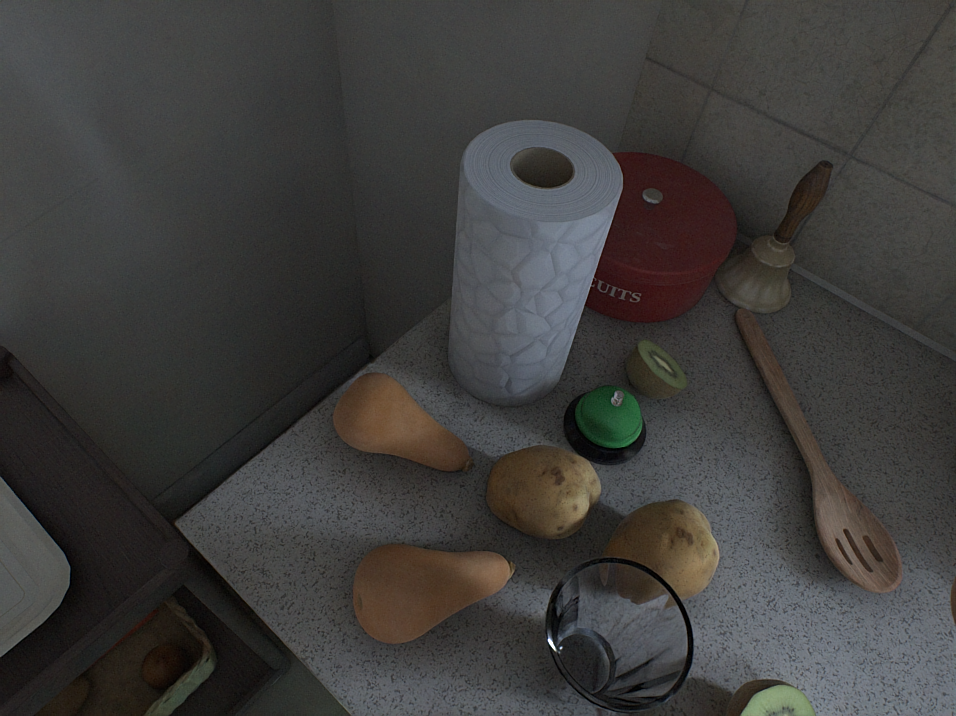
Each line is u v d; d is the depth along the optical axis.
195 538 0.505
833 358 0.652
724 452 0.581
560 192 0.425
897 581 0.503
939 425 0.614
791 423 0.588
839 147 0.613
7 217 0.789
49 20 0.703
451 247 1.163
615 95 0.748
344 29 0.993
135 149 0.866
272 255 1.201
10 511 0.689
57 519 0.707
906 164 0.584
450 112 0.949
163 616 1.195
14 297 0.856
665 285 0.612
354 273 1.447
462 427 0.578
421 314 1.395
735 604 0.505
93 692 1.118
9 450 0.748
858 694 0.474
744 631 0.493
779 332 0.666
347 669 0.460
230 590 1.358
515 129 0.461
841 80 0.577
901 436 0.604
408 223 1.209
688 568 0.452
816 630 0.497
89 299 0.948
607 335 0.649
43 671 0.603
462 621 0.484
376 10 0.921
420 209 1.154
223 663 1.164
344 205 1.279
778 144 0.649
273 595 0.485
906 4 0.516
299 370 1.506
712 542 0.466
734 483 0.564
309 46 0.987
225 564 0.495
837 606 0.509
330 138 1.139
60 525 0.703
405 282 1.355
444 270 1.225
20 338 0.898
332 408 0.580
